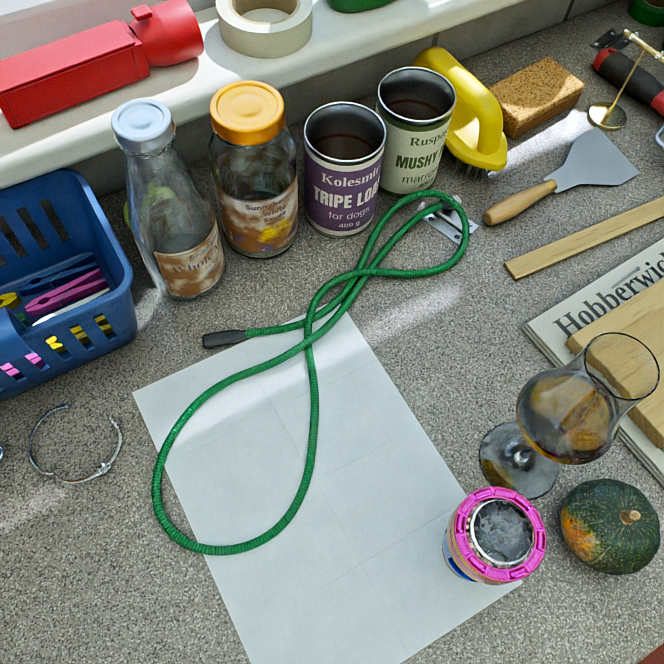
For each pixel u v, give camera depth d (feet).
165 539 1.549
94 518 1.567
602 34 2.578
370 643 1.455
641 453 1.681
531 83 2.274
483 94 1.972
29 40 1.640
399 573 1.532
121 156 1.985
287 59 1.749
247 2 1.807
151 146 1.368
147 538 1.549
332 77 2.191
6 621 1.448
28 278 1.844
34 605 1.466
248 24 1.679
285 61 1.748
